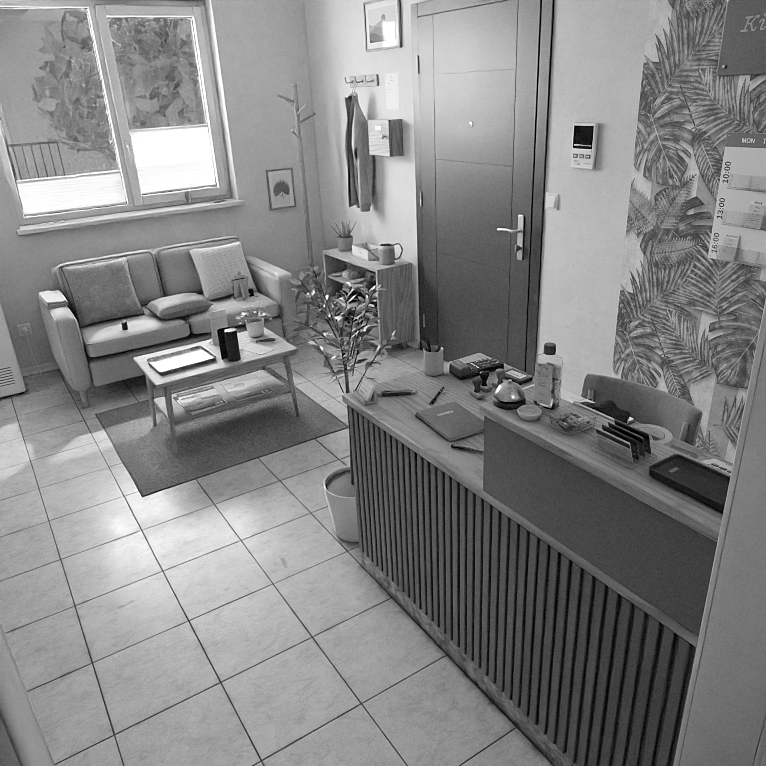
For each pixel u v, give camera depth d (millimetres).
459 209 3921
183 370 3422
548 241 3413
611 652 1472
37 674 2189
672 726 1367
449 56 3650
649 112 2749
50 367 4673
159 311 4129
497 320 3895
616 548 1362
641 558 1311
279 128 5019
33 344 4578
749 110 2414
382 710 2000
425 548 2098
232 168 4954
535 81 3191
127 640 2308
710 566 1176
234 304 4407
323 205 5380
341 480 2765
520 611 1726
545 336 3614
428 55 3794
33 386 4422
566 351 3510
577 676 1594
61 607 2474
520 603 1717
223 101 4760
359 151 4464
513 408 1575
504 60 3321
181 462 3401
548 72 3116
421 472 1978
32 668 2214
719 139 2534
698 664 1175
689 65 2556
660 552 1265
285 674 2141
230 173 5015
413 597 2251
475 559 1847
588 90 2971
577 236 3243
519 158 3410
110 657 2241
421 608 2237
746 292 2602
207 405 3591
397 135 4205
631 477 1289
